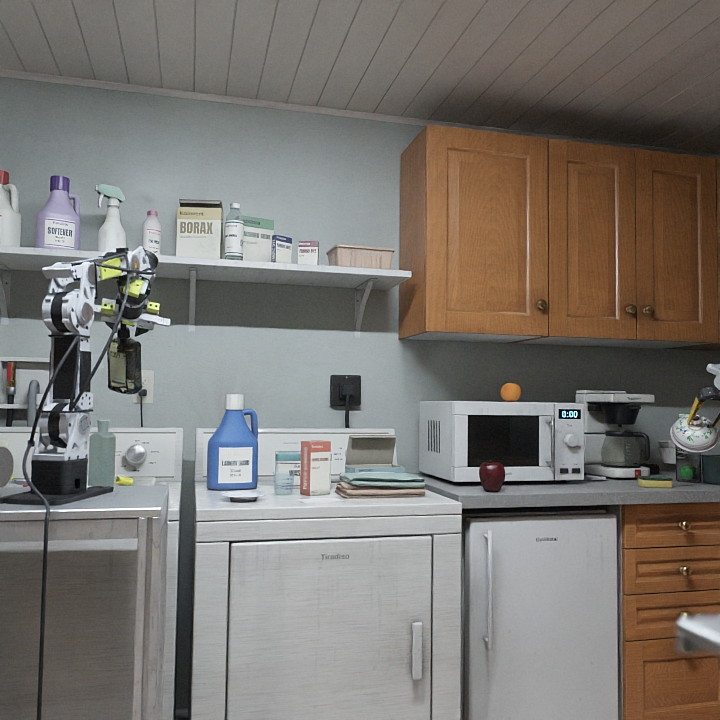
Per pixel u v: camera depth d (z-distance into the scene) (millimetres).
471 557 2014
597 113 2593
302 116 2569
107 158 2391
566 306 2436
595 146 2498
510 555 2041
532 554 2059
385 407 2589
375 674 1712
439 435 2327
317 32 2051
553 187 2447
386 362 2599
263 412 2477
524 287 2407
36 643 1552
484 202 2380
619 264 2497
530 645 2042
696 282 2581
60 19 2000
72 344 1345
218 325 2454
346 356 2563
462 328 2335
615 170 2521
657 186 2559
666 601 2177
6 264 2207
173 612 1627
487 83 2363
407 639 1737
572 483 2317
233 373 2458
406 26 2011
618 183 2514
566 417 2291
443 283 2327
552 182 2447
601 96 2450
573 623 2080
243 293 2482
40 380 2291
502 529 2039
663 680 2161
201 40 2106
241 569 1646
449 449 2236
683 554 2200
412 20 1979
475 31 2033
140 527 1231
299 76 2331
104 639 1587
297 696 1663
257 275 2340
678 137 2815
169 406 2399
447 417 2261
